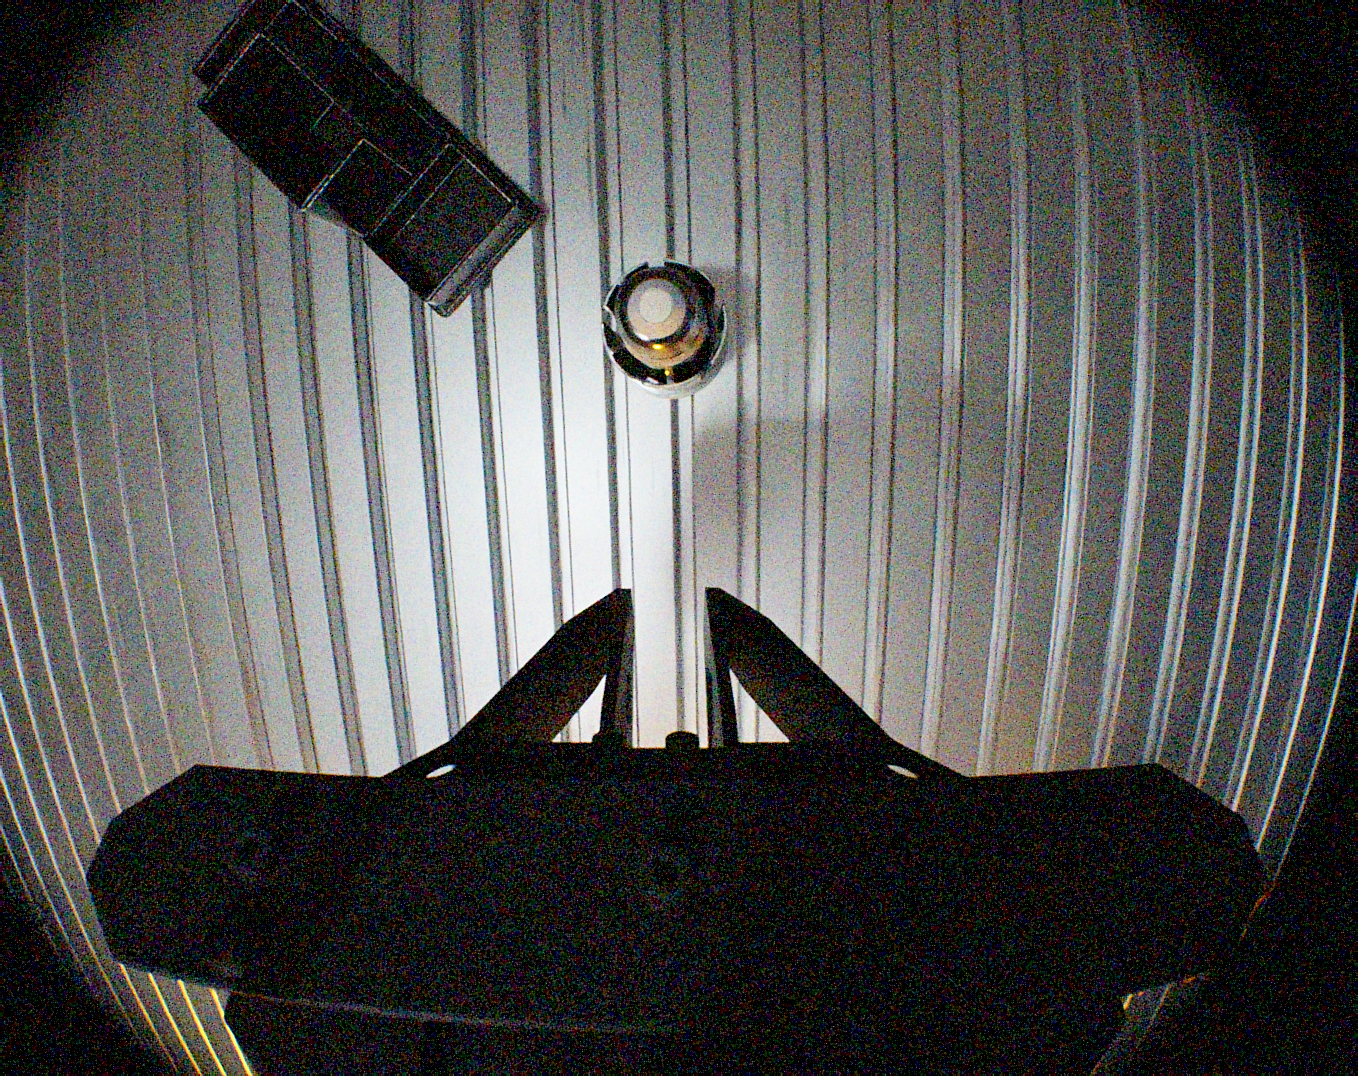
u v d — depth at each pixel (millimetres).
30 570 346
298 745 345
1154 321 266
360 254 304
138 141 291
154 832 57
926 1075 63
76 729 362
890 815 56
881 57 267
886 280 285
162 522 328
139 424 319
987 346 275
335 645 333
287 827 57
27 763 381
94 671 351
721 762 65
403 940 50
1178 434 273
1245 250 263
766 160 270
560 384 297
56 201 301
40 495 333
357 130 278
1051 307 269
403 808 59
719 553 303
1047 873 51
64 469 329
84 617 345
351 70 267
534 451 302
